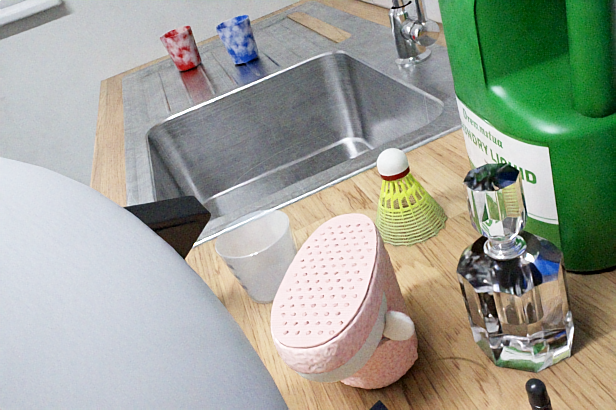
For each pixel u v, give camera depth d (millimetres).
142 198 742
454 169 565
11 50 1355
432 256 464
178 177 1017
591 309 373
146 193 752
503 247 329
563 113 350
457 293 421
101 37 1396
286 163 1087
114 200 771
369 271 319
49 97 1419
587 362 343
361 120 1049
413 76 798
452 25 400
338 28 1146
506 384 346
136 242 52
